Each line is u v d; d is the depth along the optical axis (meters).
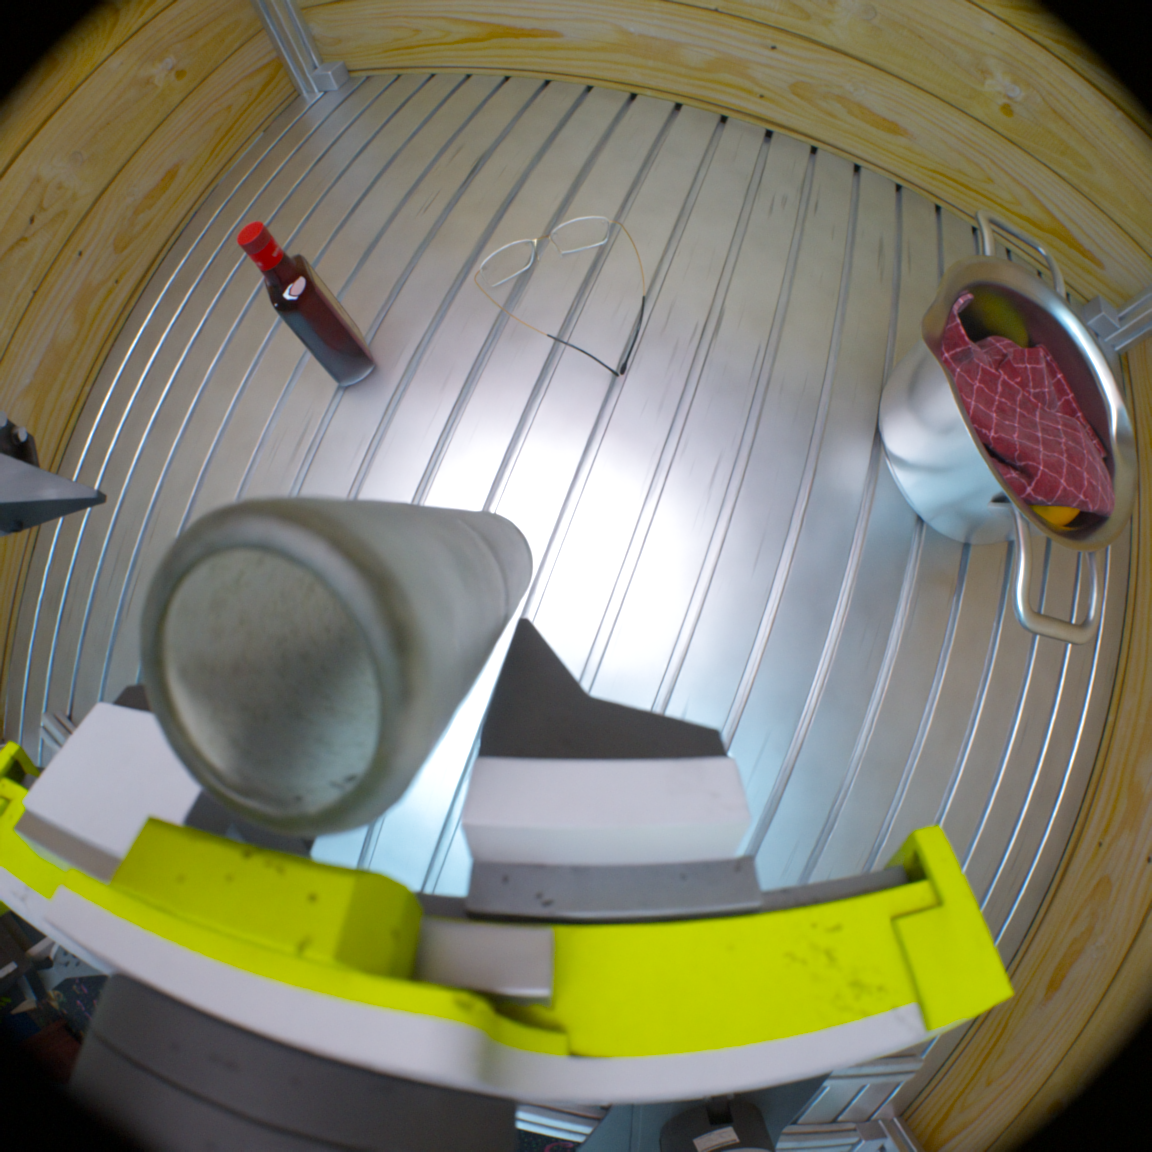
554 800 0.063
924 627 0.362
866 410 0.387
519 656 0.105
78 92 0.197
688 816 0.060
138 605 0.390
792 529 0.389
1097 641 0.351
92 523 0.405
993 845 0.330
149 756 0.062
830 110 0.374
